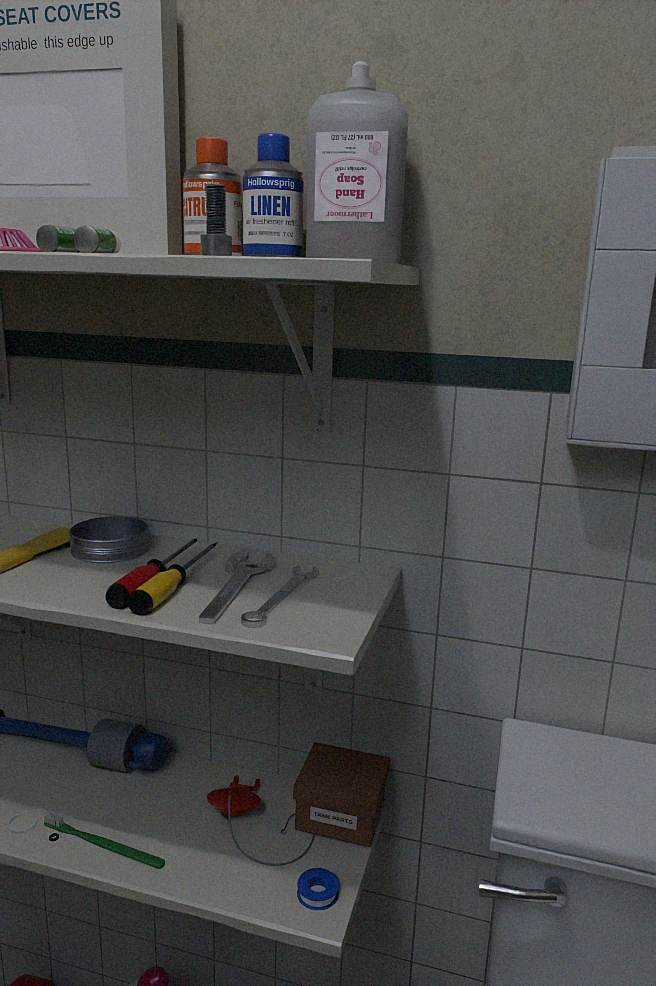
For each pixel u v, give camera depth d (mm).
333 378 897
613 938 756
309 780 953
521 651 920
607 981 772
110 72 823
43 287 978
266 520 973
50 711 1169
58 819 953
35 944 1322
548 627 902
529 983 801
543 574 886
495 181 791
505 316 823
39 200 883
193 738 1101
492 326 830
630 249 722
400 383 876
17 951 1341
